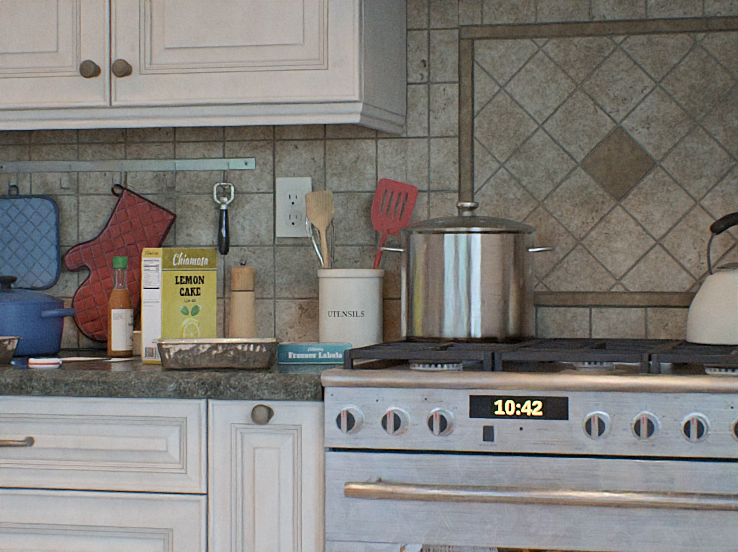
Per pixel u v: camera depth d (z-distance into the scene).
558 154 3.386
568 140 3.381
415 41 3.452
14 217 3.621
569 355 2.777
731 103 3.306
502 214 3.413
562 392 2.735
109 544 2.960
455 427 2.777
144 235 3.544
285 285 3.522
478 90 3.423
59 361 3.025
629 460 2.704
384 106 3.293
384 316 3.472
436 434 2.747
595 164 3.369
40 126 3.308
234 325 3.453
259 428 2.889
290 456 2.884
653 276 3.344
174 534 2.922
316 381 2.836
